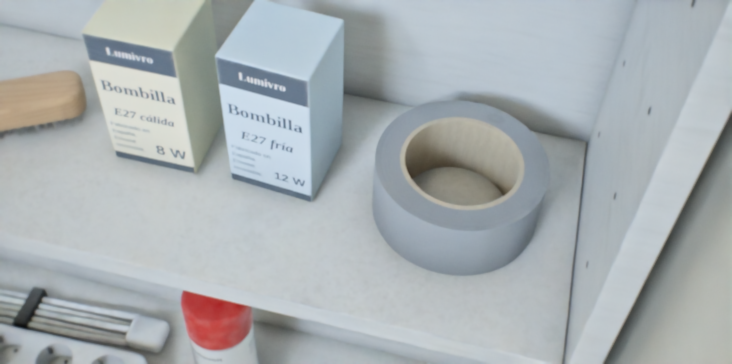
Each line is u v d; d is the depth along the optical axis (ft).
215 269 1.773
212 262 1.785
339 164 1.982
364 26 1.974
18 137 2.005
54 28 2.244
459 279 1.778
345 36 2.011
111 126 1.891
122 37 1.682
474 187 1.949
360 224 1.866
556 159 2.017
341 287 1.754
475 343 1.677
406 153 1.829
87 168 1.947
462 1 1.852
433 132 1.883
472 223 1.678
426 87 2.067
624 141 1.499
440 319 1.711
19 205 1.869
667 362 1.361
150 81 1.746
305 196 1.891
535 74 1.952
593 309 1.456
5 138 2.001
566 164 2.007
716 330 1.146
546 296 1.757
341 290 1.749
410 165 1.905
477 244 1.702
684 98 1.088
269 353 3.060
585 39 1.845
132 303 3.180
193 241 1.820
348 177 1.956
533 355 1.664
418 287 1.761
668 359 1.359
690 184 1.181
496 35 1.897
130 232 1.830
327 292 1.745
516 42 1.898
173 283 1.794
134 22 1.714
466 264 1.753
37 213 1.856
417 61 2.012
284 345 3.084
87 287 3.220
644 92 1.399
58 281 3.234
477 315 1.720
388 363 3.050
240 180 1.931
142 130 1.873
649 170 1.217
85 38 1.699
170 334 3.098
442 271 1.779
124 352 2.892
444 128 1.886
